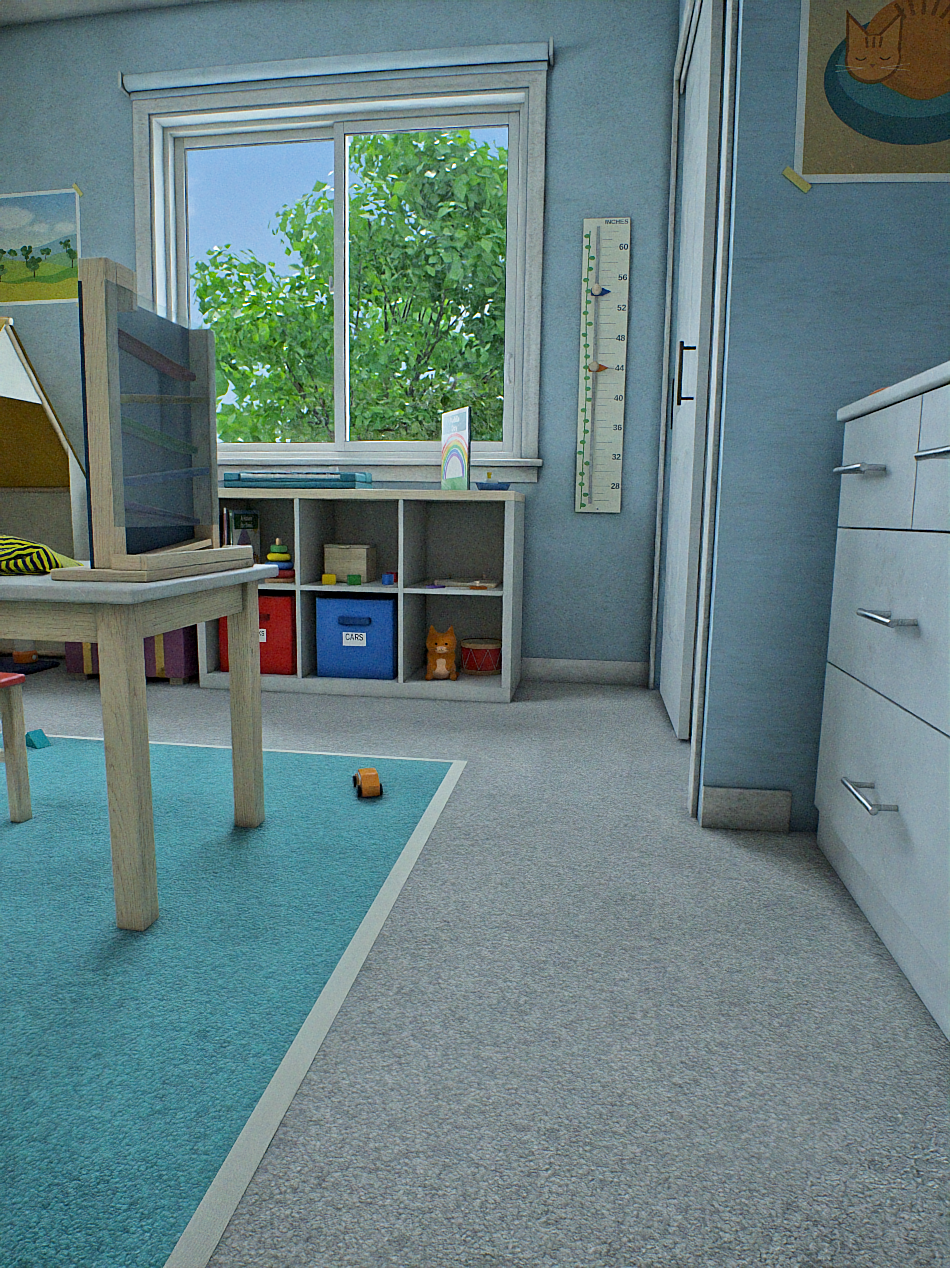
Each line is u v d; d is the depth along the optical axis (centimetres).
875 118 134.5
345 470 294.0
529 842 148.8
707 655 157.0
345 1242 65.0
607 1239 65.6
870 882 119.9
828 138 136.1
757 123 137.5
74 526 296.3
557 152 268.2
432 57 263.2
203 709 244.4
